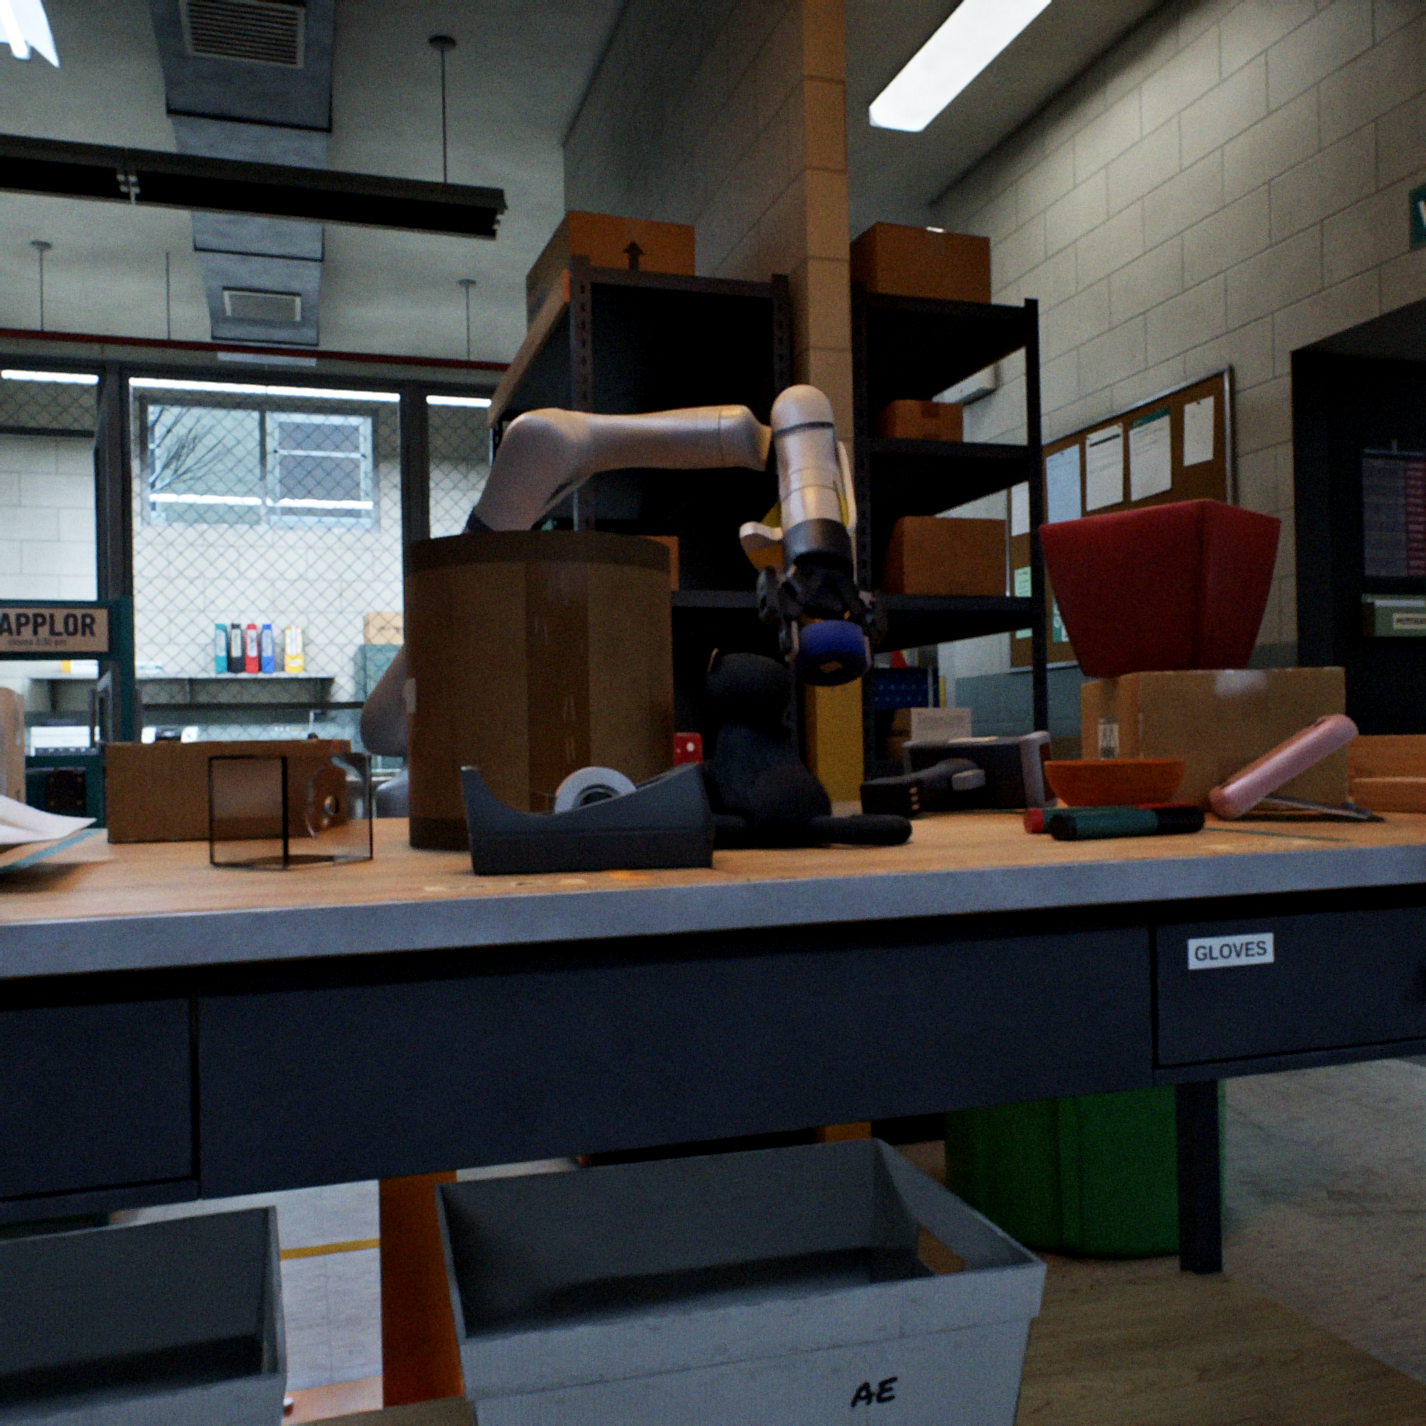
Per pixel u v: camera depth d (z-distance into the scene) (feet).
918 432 10.081
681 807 2.625
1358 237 11.671
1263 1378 4.649
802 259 9.338
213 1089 2.238
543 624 3.151
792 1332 3.220
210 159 13.711
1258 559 4.402
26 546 24.537
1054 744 16.314
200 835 3.742
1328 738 3.539
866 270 10.248
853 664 4.214
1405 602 12.835
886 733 10.423
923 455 10.101
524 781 3.144
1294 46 12.369
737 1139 9.920
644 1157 9.535
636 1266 4.211
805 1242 4.360
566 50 14.878
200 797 3.739
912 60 15.169
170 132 16.643
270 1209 3.912
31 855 3.313
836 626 4.171
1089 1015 2.774
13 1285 3.678
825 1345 3.248
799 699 9.540
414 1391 5.423
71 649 9.404
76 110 16.025
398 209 14.588
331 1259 7.745
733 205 10.752
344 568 26.307
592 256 10.027
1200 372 13.721
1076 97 15.777
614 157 14.587
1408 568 12.871
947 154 17.733
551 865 2.581
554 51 14.894
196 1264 3.840
